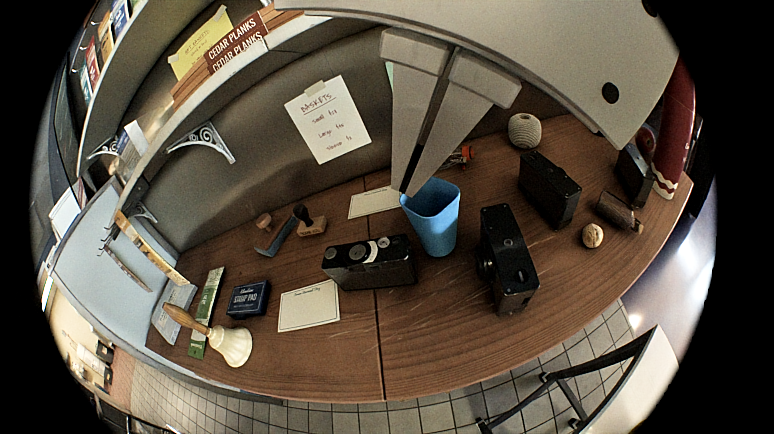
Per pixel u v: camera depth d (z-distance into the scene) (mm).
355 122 449
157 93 302
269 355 252
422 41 52
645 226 135
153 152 212
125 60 127
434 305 243
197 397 848
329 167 519
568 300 165
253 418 745
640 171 138
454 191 247
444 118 75
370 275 265
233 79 202
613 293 129
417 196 279
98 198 300
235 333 269
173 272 320
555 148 351
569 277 183
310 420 731
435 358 193
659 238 103
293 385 208
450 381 167
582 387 367
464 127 74
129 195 253
